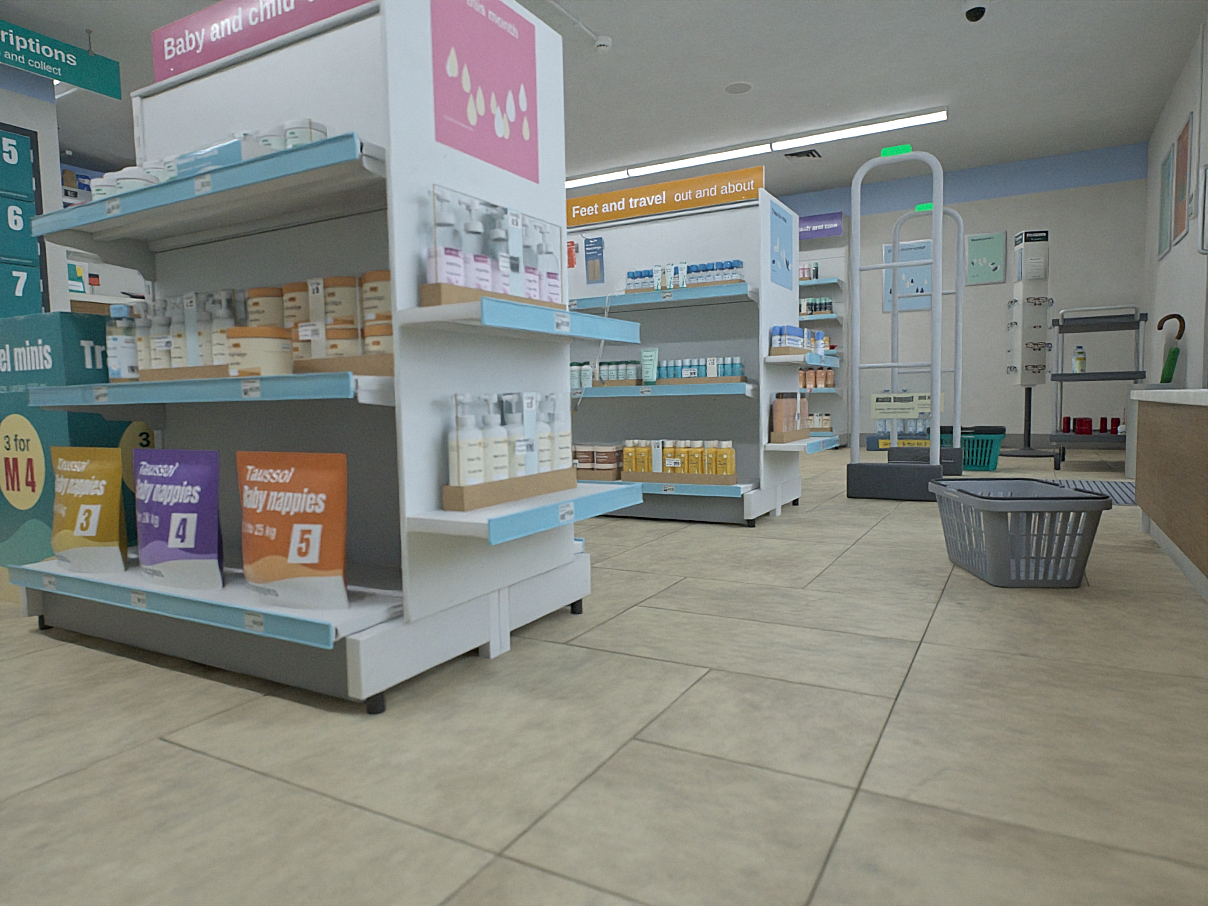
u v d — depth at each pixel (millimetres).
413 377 1196
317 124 1385
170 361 1623
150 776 985
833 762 985
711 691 1231
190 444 1821
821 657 1379
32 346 1769
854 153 5823
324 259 1553
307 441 1619
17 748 1074
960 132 5400
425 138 1209
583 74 4309
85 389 1504
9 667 1415
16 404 1820
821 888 734
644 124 5115
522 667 1359
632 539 2572
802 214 6955
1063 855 778
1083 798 886
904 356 6620
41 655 1480
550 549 1549
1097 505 1757
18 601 1885
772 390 2868
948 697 1187
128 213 1440
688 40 3924
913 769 962
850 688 1231
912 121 4995
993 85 4582
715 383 2883
